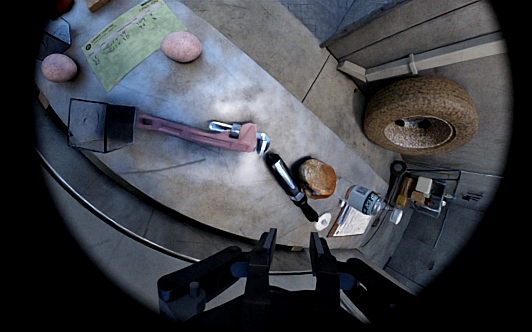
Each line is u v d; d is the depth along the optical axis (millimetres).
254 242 771
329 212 356
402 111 759
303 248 325
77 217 61
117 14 170
